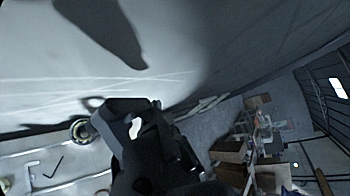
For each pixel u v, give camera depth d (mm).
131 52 101
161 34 94
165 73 191
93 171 192
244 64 311
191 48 139
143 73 159
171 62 160
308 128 2017
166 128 70
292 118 2609
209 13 81
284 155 4852
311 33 155
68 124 221
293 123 2565
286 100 2818
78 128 204
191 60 176
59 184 101
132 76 153
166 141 54
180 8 69
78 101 136
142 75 164
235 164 1231
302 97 2244
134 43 91
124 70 128
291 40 190
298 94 2375
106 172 212
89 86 117
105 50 79
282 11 78
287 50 291
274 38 162
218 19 92
